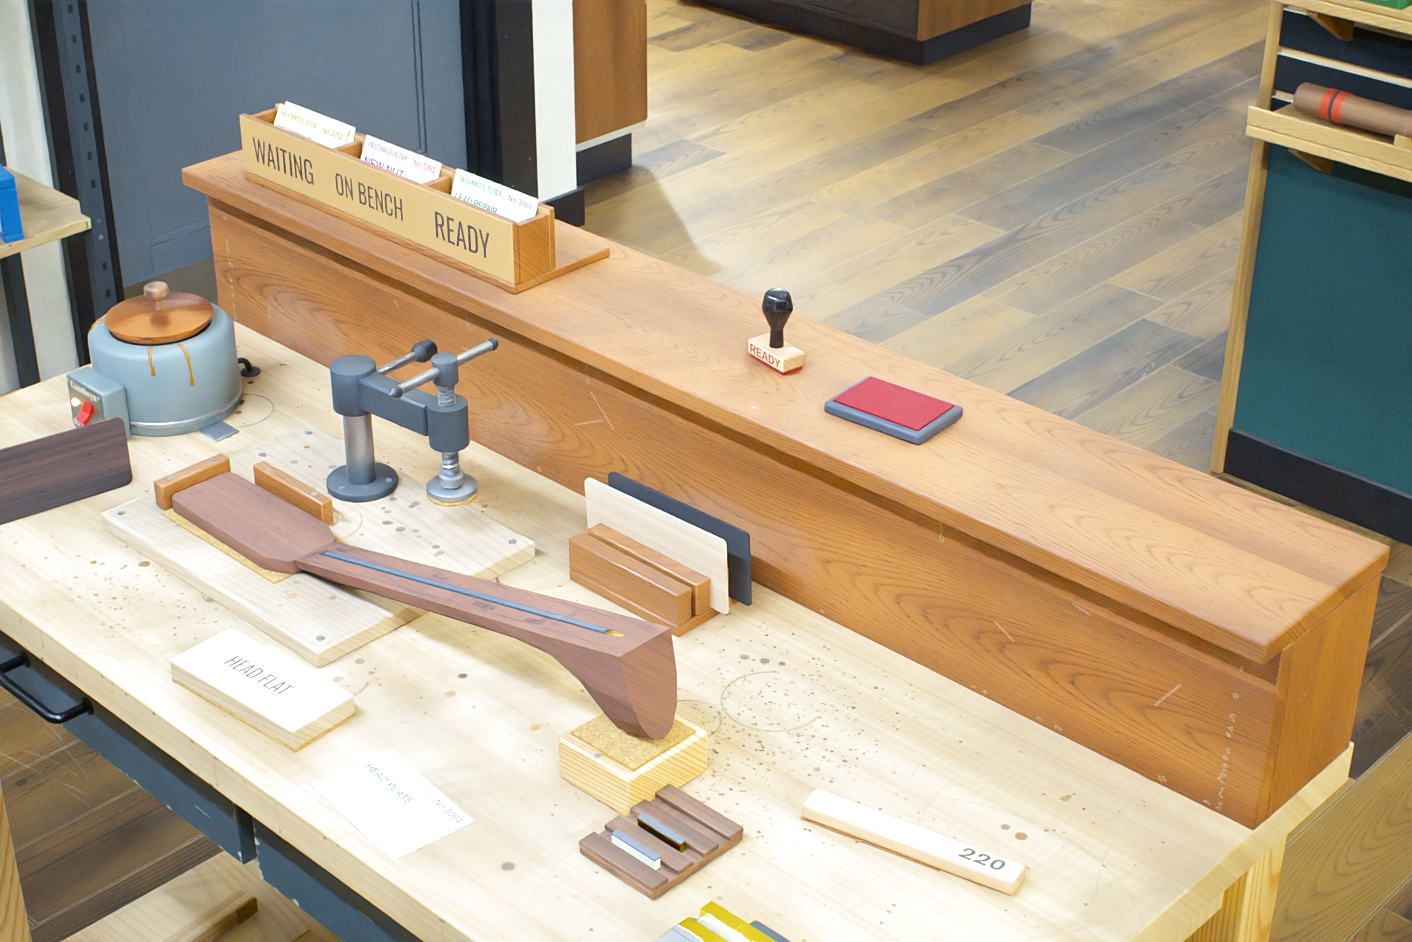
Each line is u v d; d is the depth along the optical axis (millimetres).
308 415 2271
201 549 1998
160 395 2202
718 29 6268
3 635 2059
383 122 4561
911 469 1781
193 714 1799
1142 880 1613
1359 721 3273
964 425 1849
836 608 1914
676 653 1880
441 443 1972
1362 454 3745
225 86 4231
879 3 5943
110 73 4014
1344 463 3778
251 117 2307
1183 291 4659
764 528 1945
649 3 6492
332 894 1757
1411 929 2857
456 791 1709
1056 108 5679
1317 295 3698
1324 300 3691
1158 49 6116
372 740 1768
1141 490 1751
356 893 1726
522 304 2065
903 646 1870
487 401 2177
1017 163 5327
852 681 1843
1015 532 1693
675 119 5600
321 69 4392
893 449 1811
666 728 1684
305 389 2324
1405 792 3118
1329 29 3416
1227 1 6526
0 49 3746
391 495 2087
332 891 1755
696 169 5288
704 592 1906
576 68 5020
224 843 1869
